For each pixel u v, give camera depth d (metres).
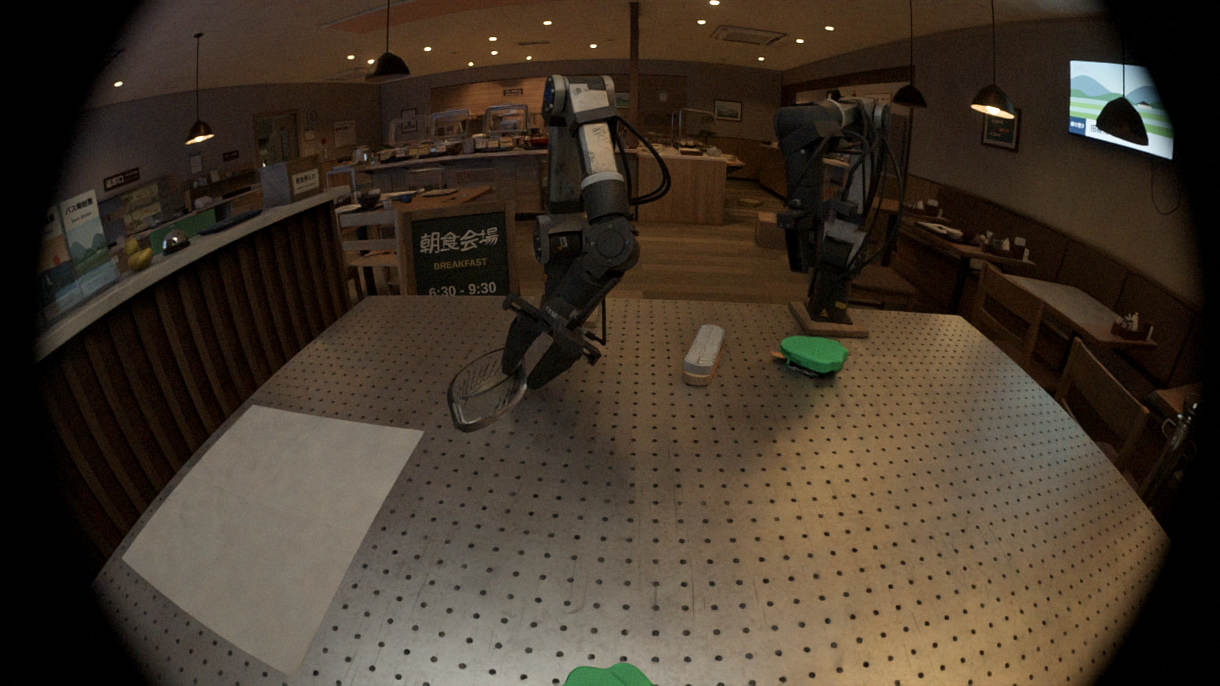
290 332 1.116
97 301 0.390
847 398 0.612
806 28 4.256
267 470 0.434
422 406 0.587
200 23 1.718
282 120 5.852
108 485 0.409
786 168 0.597
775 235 4.237
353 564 0.344
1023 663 0.201
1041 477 0.408
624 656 0.293
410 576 0.347
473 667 0.272
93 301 0.393
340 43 4.023
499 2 3.643
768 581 0.354
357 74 6.324
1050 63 1.684
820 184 0.582
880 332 0.814
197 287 0.725
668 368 0.691
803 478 0.471
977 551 0.336
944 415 0.559
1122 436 0.543
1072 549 0.289
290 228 1.061
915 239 3.396
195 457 0.423
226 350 0.827
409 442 0.516
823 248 0.788
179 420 0.650
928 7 2.422
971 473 0.443
